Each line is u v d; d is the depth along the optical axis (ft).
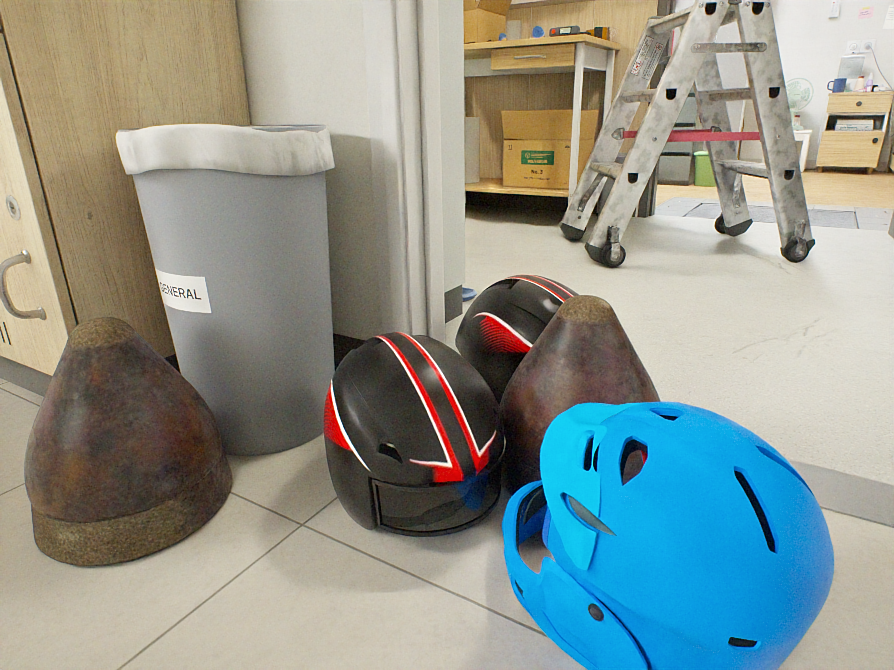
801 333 4.311
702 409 1.743
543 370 2.376
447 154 4.239
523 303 3.075
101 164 2.756
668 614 1.451
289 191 2.520
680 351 4.028
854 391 3.425
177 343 2.756
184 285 2.550
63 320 2.738
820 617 1.917
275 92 3.278
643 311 4.835
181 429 2.286
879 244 7.014
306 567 2.165
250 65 3.312
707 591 1.401
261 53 3.244
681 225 8.344
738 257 6.518
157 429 2.209
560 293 3.168
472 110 9.909
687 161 12.304
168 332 3.202
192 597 2.038
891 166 13.731
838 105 13.886
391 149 2.949
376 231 3.150
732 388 3.486
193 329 2.632
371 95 2.904
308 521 2.409
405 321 3.259
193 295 2.556
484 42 7.909
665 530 1.447
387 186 3.024
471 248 7.157
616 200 6.060
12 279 2.881
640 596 1.489
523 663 1.775
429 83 2.968
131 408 2.169
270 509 2.486
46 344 2.907
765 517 1.452
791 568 1.398
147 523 2.194
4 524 2.421
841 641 1.830
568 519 1.618
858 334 4.275
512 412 2.462
